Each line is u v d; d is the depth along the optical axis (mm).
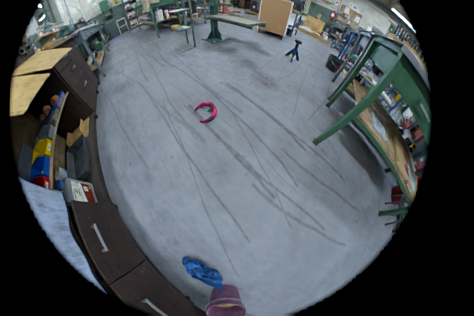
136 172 600
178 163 658
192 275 242
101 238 144
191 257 328
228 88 1025
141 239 350
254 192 560
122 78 1201
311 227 378
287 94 997
